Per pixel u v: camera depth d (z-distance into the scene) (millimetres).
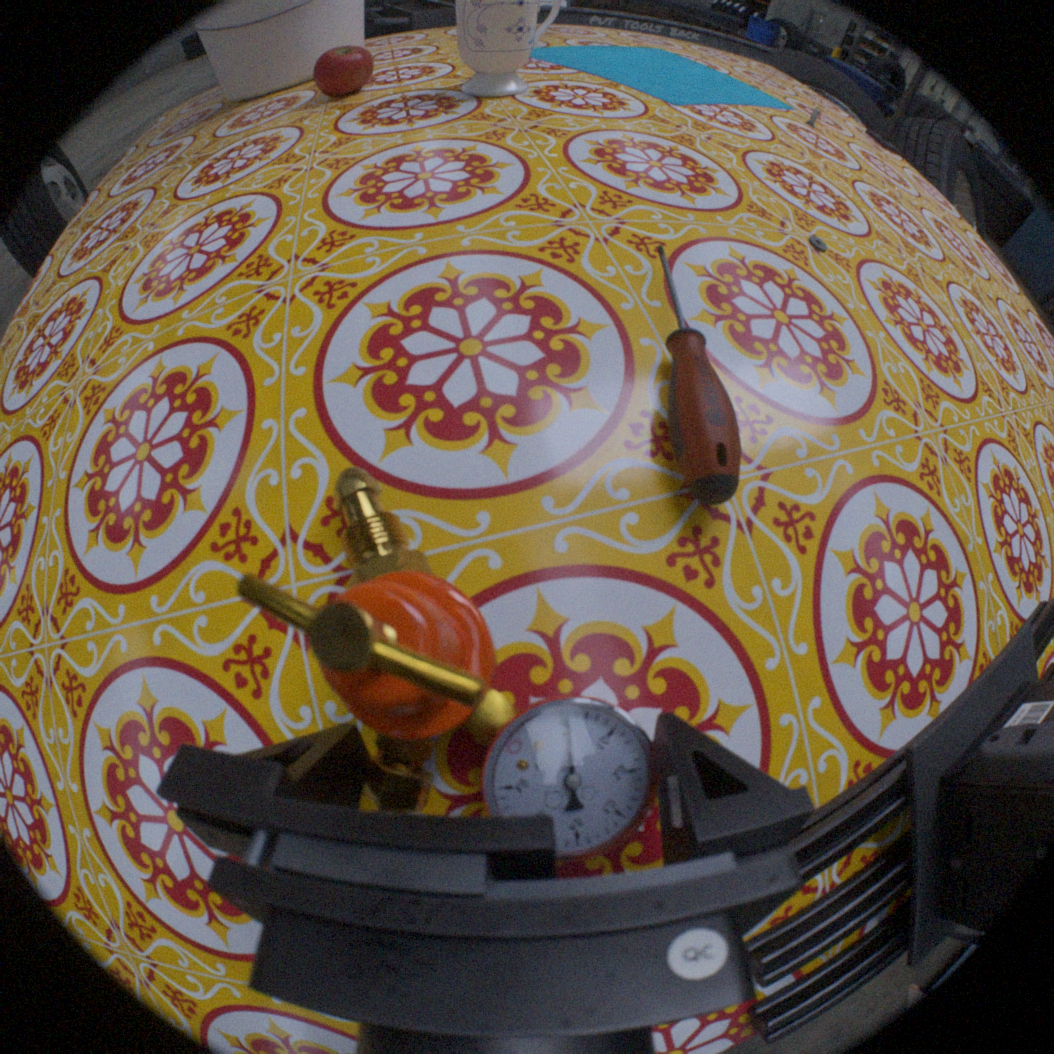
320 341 189
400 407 179
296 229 219
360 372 184
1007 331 272
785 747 144
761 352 202
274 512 163
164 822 117
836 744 144
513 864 67
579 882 64
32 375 183
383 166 244
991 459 201
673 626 158
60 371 184
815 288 227
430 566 160
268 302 197
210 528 159
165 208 242
